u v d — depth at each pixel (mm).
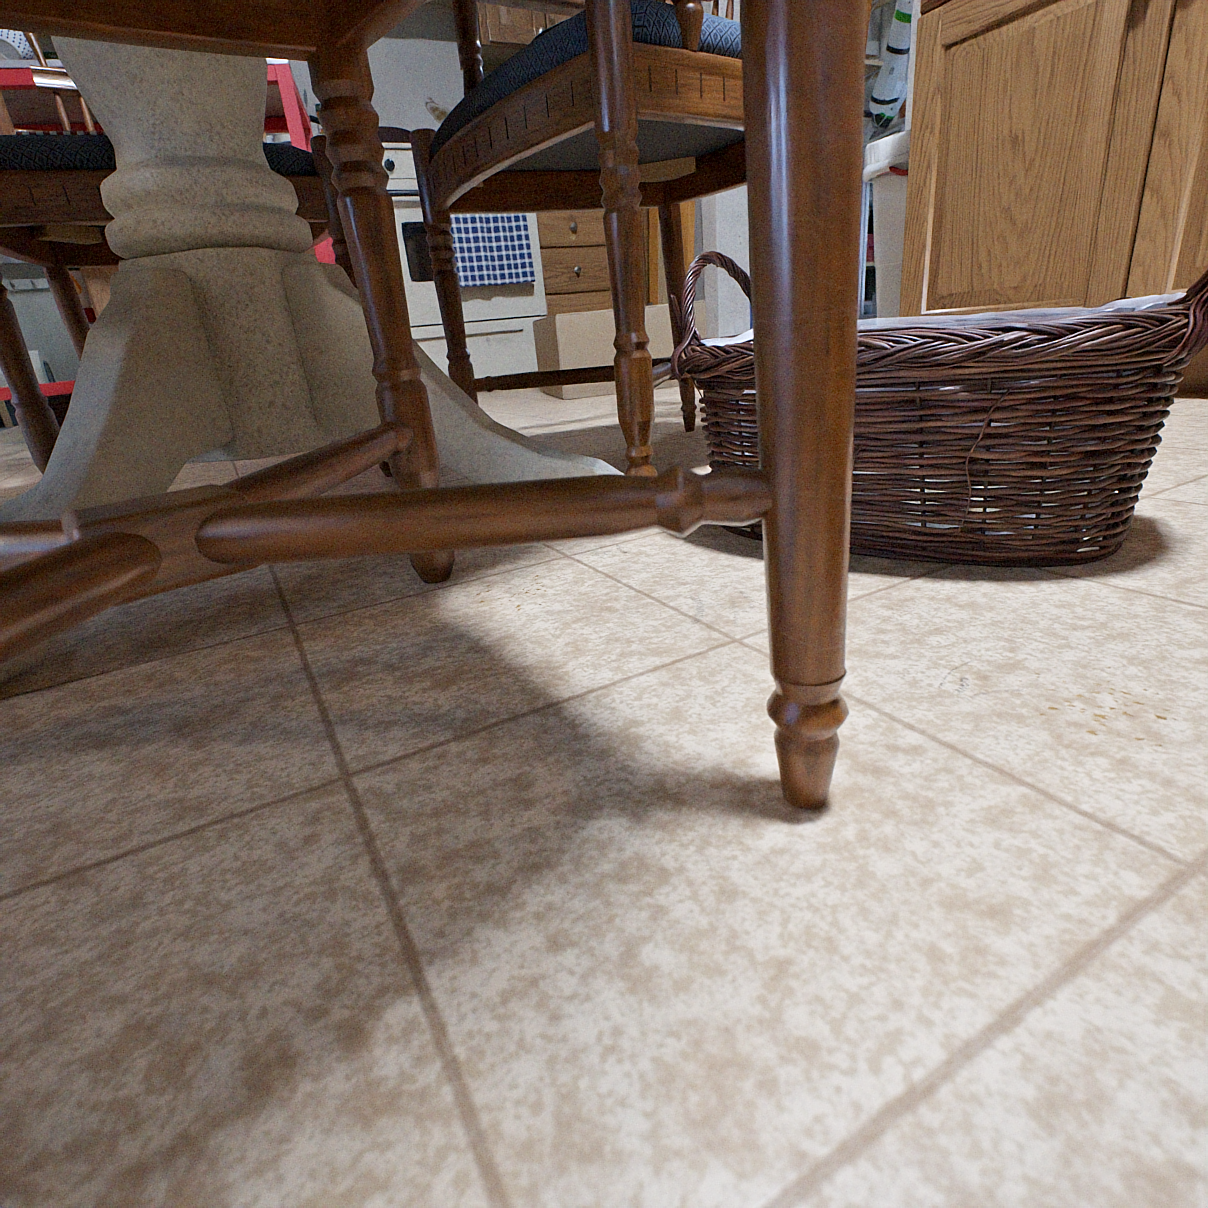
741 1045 198
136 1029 222
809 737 270
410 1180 174
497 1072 197
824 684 261
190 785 350
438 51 3114
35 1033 224
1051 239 1231
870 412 511
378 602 583
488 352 2957
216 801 335
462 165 877
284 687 447
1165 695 343
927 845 264
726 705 374
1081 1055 187
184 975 240
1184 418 996
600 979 223
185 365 647
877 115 3642
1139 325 416
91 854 306
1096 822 267
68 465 557
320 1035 214
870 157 1802
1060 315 619
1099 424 467
